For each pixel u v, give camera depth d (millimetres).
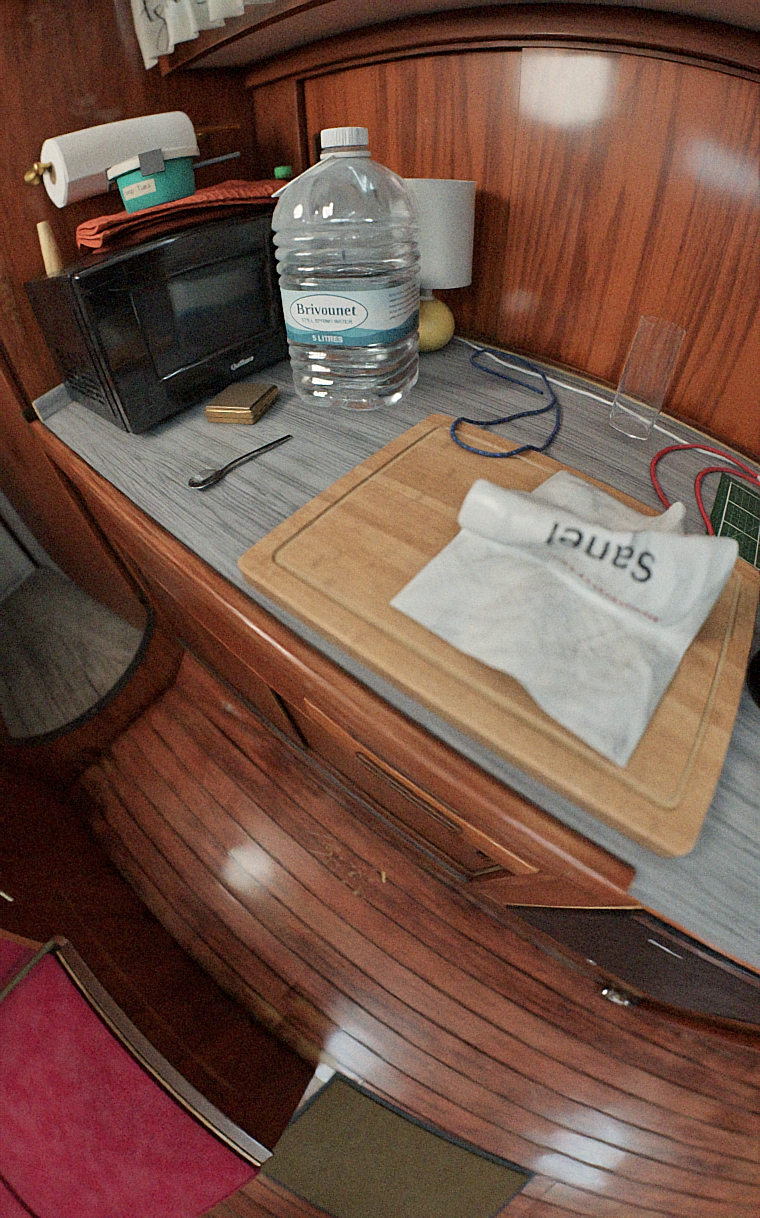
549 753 261
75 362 474
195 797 1099
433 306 577
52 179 320
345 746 500
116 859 977
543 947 878
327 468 458
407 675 294
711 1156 422
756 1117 462
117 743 1176
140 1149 301
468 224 458
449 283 518
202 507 427
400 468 421
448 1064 713
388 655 302
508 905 729
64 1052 384
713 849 235
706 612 280
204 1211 246
